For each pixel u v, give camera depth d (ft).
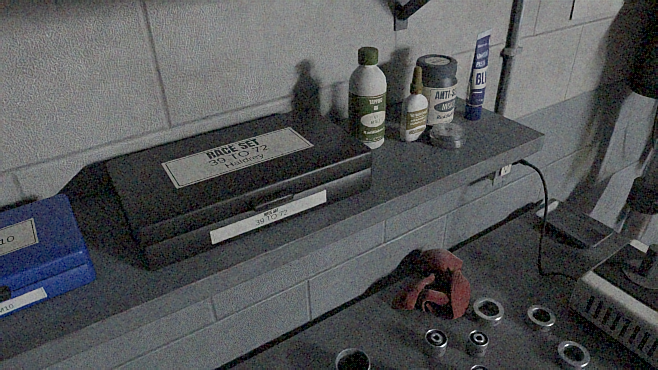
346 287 3.420
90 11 1.704
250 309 2.951
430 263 3.493
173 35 1.917
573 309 3.274
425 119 2.346
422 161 2.207
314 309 3.326
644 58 4.196
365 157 1.895
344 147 1.922
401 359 3.014
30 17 1.604
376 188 2.018
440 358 3.012
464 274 3.667
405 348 3.087
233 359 3.084
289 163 1.819
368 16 2.423
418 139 2.400
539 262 3.501
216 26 2.002
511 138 2.392
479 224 4.106
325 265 3.166
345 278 3.362
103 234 1.781
